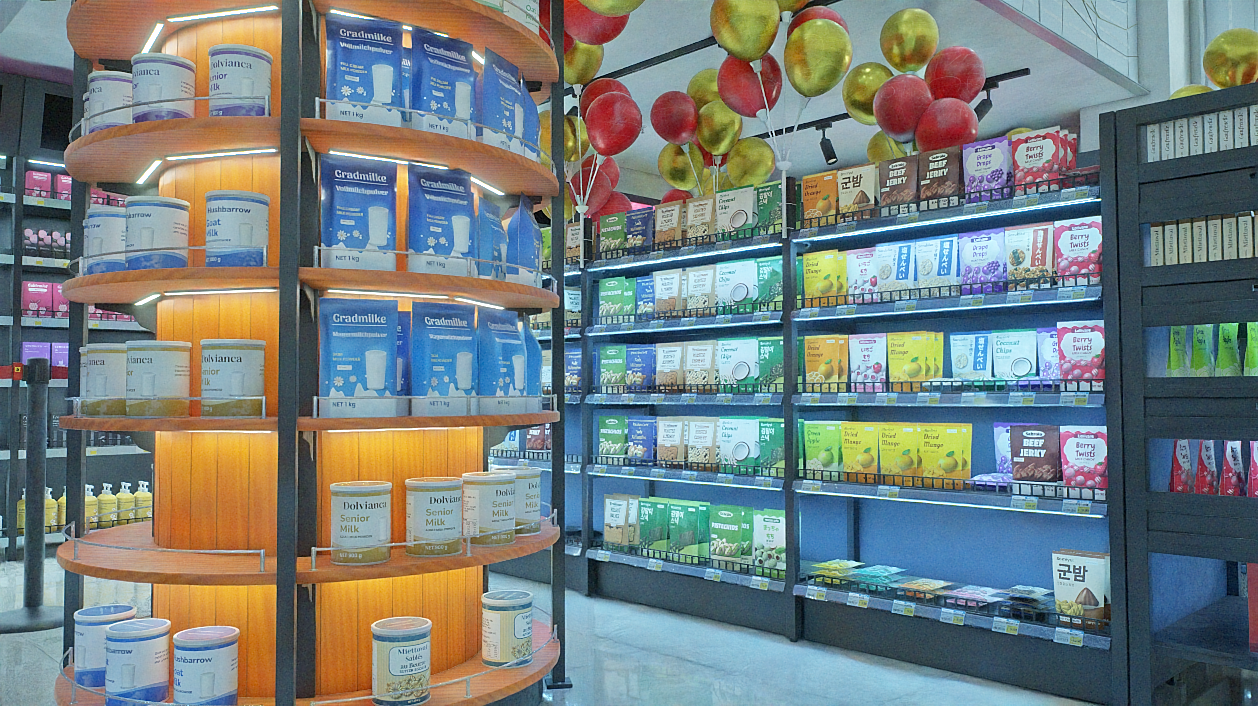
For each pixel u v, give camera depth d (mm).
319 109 2189
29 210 5005
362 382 2054
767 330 3659
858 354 3054
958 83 3558
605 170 5141
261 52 2057
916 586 2841
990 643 2661
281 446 1943
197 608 2183
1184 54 6384
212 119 1979
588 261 3849
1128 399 2380
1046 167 2583
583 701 2506
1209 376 2254
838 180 3058
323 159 2069
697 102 4371
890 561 3261
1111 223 2416
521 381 2375
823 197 3093
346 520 2032
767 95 3201
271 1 2129
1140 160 2393
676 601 3510
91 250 2194
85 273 2332
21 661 2910
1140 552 2352
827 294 3062
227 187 2195
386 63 2097
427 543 2126
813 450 3091
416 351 2134
